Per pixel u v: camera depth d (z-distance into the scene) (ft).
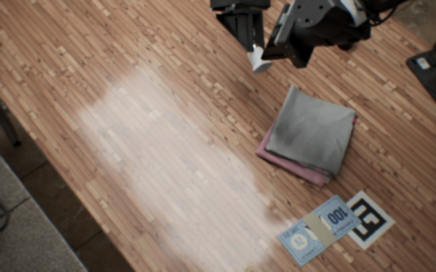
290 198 3.645
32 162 6.685
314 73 4.176
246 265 3.410
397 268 3.413
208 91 4.079
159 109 3.992
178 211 3.588
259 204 3.621
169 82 4.116
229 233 3.515
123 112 3.975
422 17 7.969
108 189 3.662
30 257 2.974
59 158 3.777
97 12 4.464
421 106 4.034
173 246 3.467
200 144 3.847
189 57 4.240
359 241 3.498
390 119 3.973
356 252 3.462
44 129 3.894
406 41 4.349
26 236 3.034
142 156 3.793
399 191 3.681
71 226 6.272
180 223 3.546
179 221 3.553
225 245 3.474
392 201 3.643
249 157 3.799
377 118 3.976
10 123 6.440
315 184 3.700
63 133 3.879
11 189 3.178
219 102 4.030
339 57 4.258
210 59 4.232
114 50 4.266
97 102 4.016
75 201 6.430
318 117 3.915
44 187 6.516
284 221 3.562
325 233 3.514
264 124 3.938
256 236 3.507
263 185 3.691
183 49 4.279
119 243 3.472
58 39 4.315
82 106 3.997
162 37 4.339
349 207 3.617
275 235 3.512
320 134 3.835
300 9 2.848
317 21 2.769
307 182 3.707
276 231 3.526
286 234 3.508
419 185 3.706
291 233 3.512
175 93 4.066
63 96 4.040
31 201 3.141
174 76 4.145
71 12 4.461
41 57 4.222
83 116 3.953
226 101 4.035
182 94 4.062
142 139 3.862
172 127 3.915
